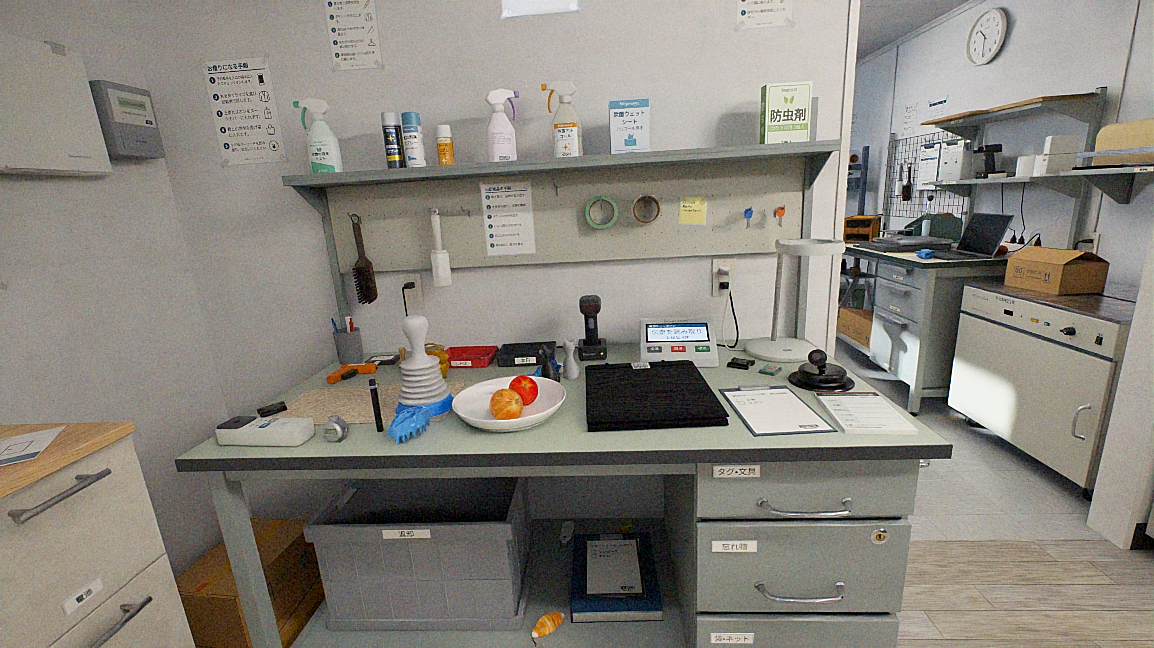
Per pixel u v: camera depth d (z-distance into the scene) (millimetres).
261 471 1066
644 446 970
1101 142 2201
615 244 1553
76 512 879
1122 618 1462
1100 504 1797
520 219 1552
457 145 1542
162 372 1577
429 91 1508
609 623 1328
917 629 1469
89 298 1364
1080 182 2438
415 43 1477
